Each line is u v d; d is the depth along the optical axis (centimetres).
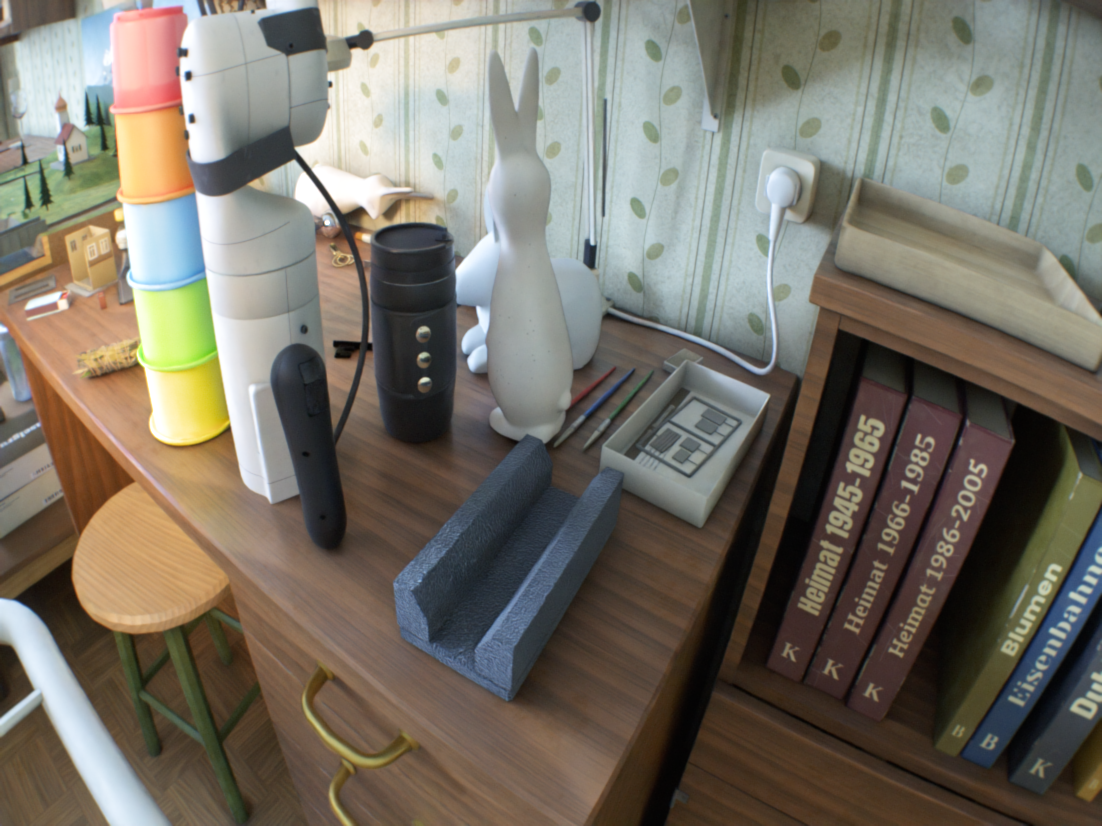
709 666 95.4
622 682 39.1
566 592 42.2
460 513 43.8
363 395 64.2
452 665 38.8
